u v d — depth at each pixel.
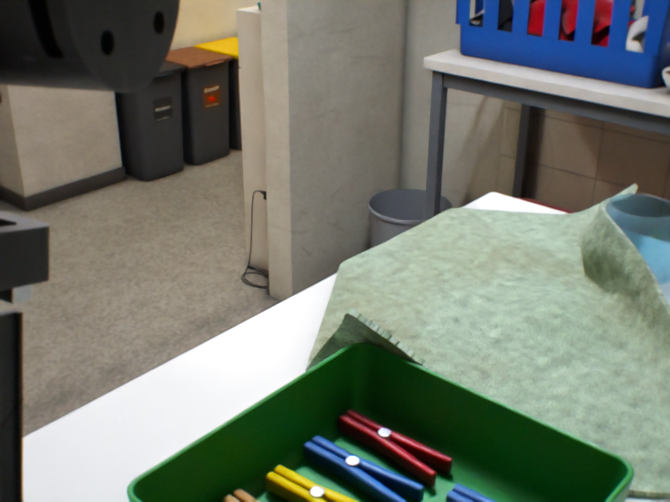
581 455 0.437
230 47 3.923
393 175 2.909
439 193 2.221
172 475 0.423
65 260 2.964
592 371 0.573
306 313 0.649
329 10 2.424
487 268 0.709
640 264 0.622
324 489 0.452
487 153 2.680
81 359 2.401
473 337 0.610
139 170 3.647
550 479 0.453
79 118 3.412
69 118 3.377
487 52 2.048
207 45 3.957
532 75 1.924
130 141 3.616
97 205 3.410
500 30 2.005
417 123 2.822
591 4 1.835
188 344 2.477
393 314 0.639
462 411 0.481
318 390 0.499
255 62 2.613
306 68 2.420
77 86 0.225
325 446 0.485
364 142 2.730
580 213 0.803
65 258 2.978
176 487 0.426
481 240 0.759
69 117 3.376
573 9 1.909
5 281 0.259
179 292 2.761
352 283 0.684
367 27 2.575
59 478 0.480
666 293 0.682
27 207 3.339
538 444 0.452
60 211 3.353
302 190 2.562
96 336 2.513
